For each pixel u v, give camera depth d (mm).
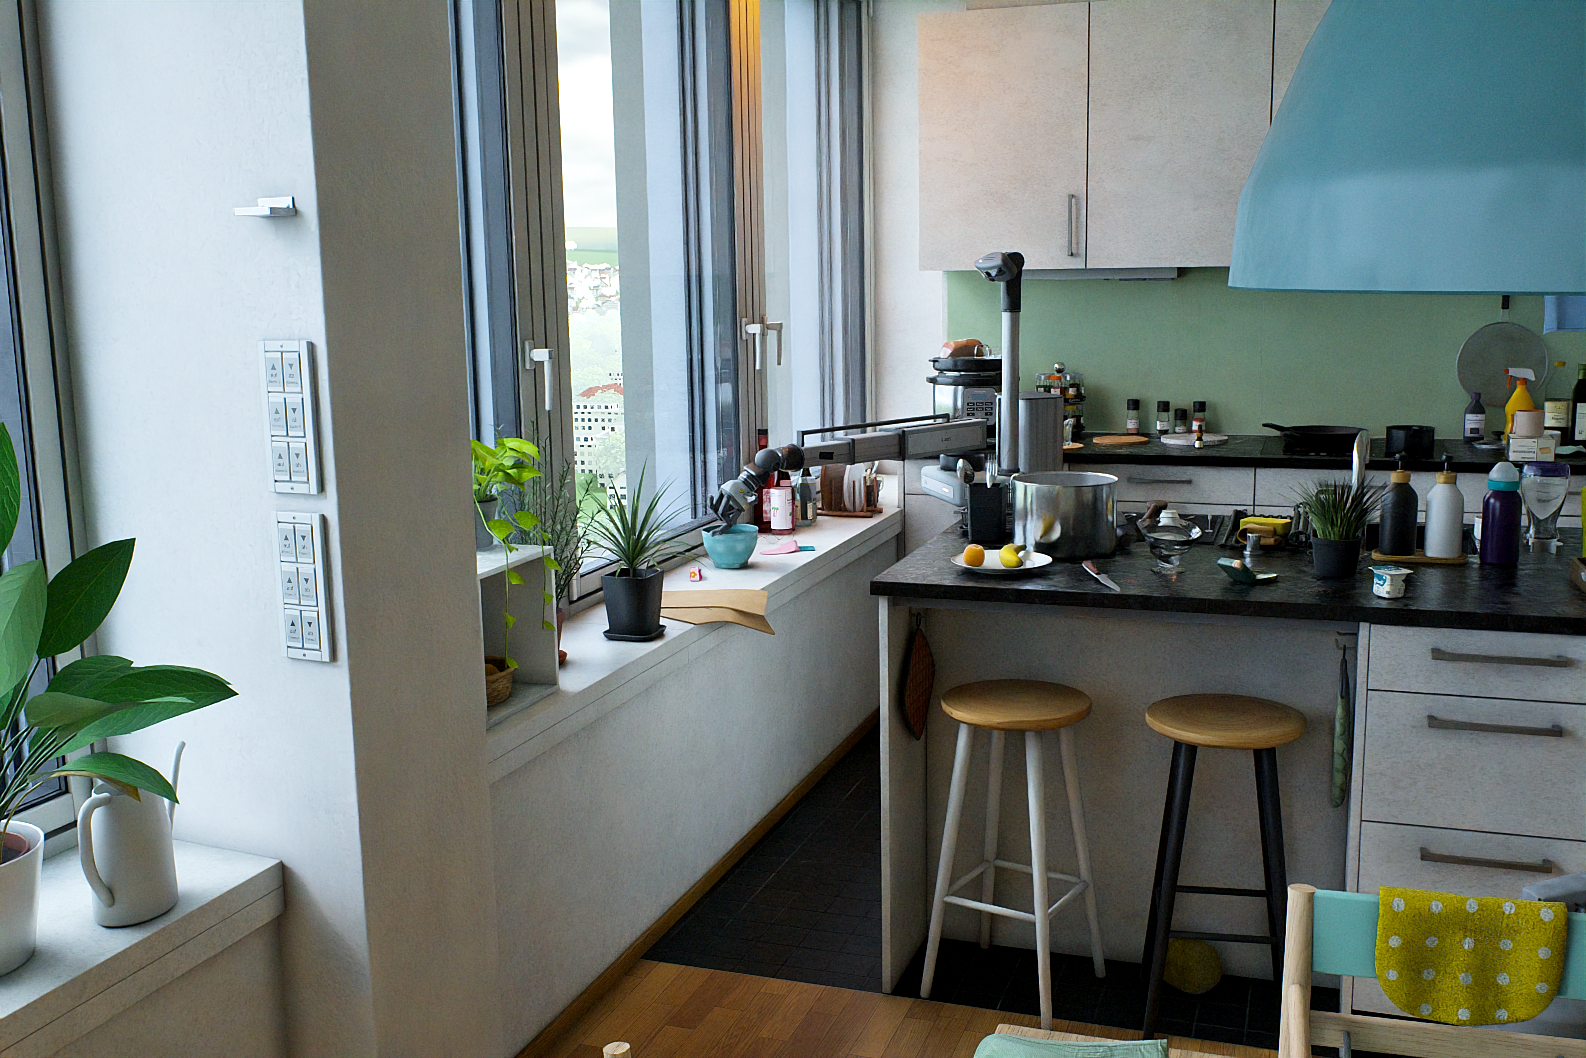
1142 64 5167
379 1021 2235
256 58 2030
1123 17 5162
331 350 2067
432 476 2310
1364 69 439
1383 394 5399
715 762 3885
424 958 2342
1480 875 2835
